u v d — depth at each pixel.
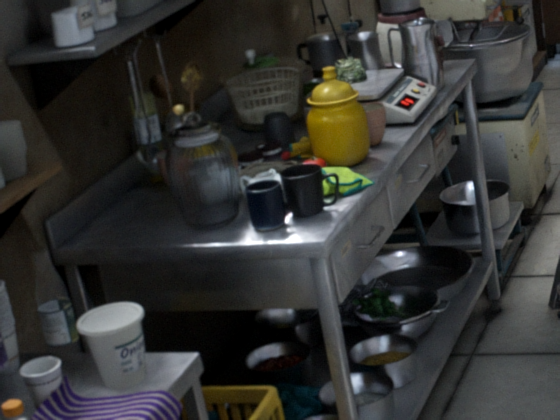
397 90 3.744
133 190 3.381
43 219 3.015
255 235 2.973
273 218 2.977
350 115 3.301
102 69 3.307
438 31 5.127
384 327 3.824
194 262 3.016
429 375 3.723
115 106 3.370
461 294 4.220
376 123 3.464
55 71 2.959
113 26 3.025
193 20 3.832
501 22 5.365
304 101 3.945
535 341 4.293
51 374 2.316
